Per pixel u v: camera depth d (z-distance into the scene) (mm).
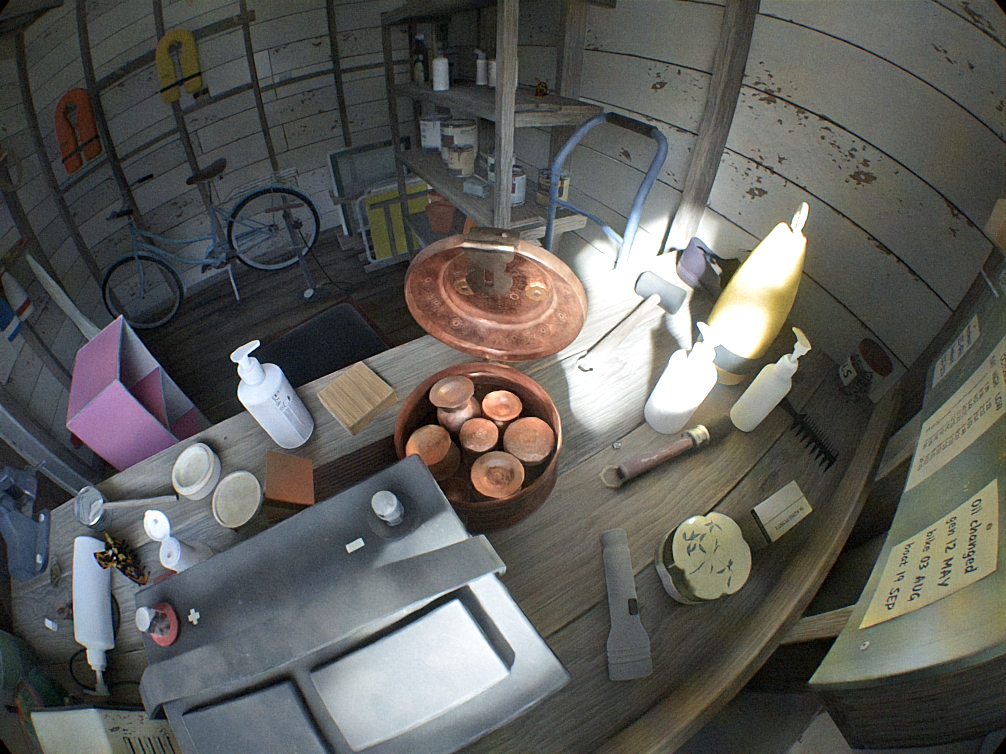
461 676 141
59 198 946
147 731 116
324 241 2501
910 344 456
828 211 544
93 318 1432
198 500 377
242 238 1933
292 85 1638
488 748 232
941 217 296
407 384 520
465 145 1330
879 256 470
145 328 1790
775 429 477
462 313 437
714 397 517
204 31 964
